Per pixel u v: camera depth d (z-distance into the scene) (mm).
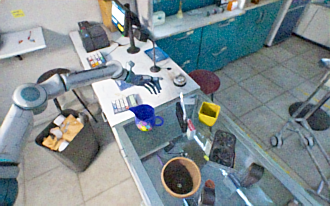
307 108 2148
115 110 975
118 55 1357
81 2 1535
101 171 1724
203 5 2170
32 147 1912
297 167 1714
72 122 1534
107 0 1606
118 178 1677
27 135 547
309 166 1719
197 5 2127
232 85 2495
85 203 1541
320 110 2135
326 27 2884
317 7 2890
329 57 2887
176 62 2078
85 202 1546
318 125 1995
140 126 836
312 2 2973
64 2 1477
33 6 1397
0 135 506
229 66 2784
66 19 1562
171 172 705
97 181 1662
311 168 1706
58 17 1523
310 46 3115
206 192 576
